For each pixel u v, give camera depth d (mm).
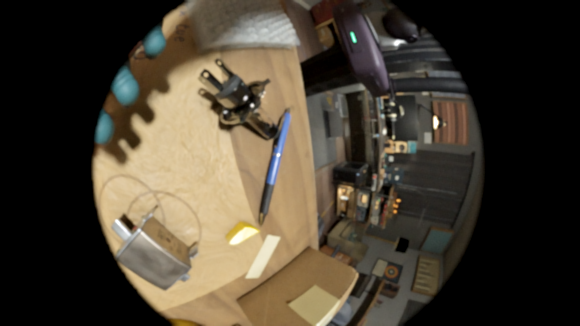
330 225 2174
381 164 1322
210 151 97
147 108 54
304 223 195
